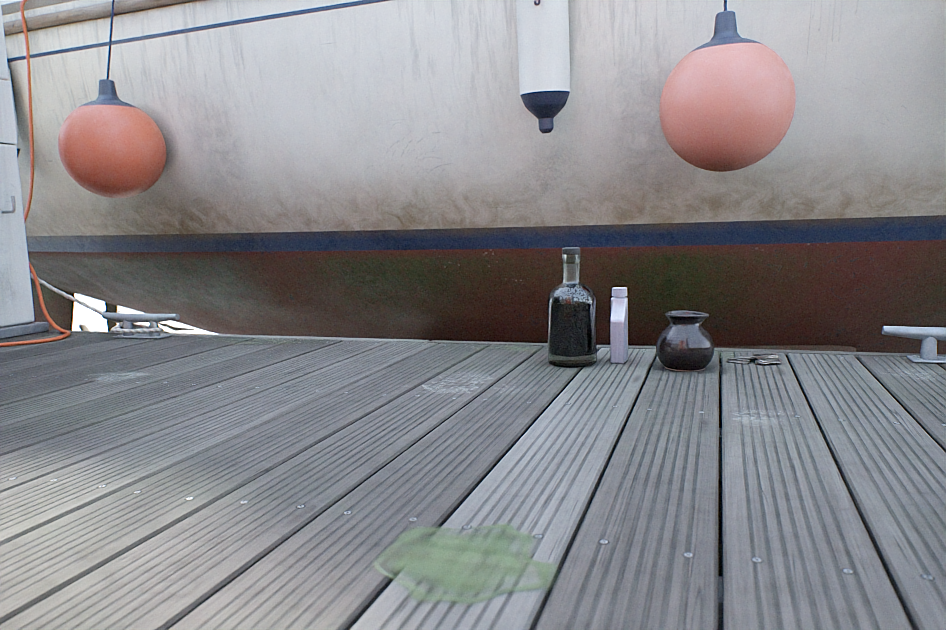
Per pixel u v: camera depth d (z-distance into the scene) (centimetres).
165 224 295.4
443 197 246.9
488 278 267.2
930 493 86.8
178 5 252.5
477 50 221.4
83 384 162.4
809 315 255.3
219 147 263.8
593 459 101.8
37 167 302.5
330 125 245.4
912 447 103.7
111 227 307.7
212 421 127.3
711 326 268.2
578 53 213.9
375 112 238.6
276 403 138.9
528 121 225.0
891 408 124.2
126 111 249.6
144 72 263.6
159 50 258.9
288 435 117.5
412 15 224.9
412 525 81.1
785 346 275.2
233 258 297.4
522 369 164.1
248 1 242.2
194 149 268.1
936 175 210.8
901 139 205.9
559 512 83.7
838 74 200.5
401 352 190.0
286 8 238.0
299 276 293.7
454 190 244.1
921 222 220.7
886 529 77.3
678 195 226.7
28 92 278.1
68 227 319.8
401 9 225.6
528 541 76.1
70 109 281.4
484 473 98.1
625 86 214.1
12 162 240.0
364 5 229.2
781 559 71.1
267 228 278.2
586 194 233.1
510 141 229.4
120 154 245.6
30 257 361.5
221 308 337.3
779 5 197.8
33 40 279.7
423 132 236.5
